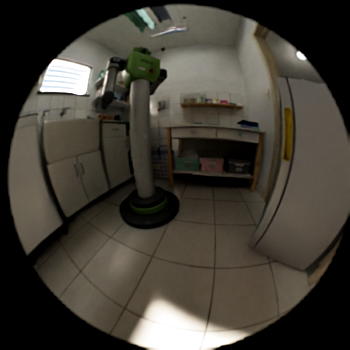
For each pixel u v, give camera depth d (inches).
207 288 10.10
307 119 4.75
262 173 37.04
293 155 8.40
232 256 15.66
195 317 4.98
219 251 17.54
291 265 6.85
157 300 8.00
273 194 11.92
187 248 19.17
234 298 6.99
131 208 28.64
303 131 5.98
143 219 25.69
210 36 20.95
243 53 22.14
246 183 50.75
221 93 46.11
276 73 12.83
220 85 44.15
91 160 29.22
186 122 58.28
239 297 6.85
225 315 4.32
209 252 17.68
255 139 32.87
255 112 37.39
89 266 10.30
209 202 36.36
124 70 15.60
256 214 26.81
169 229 24.82
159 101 56.52
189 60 40.05
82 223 21.50
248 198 36.48
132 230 23.51
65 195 18.63
